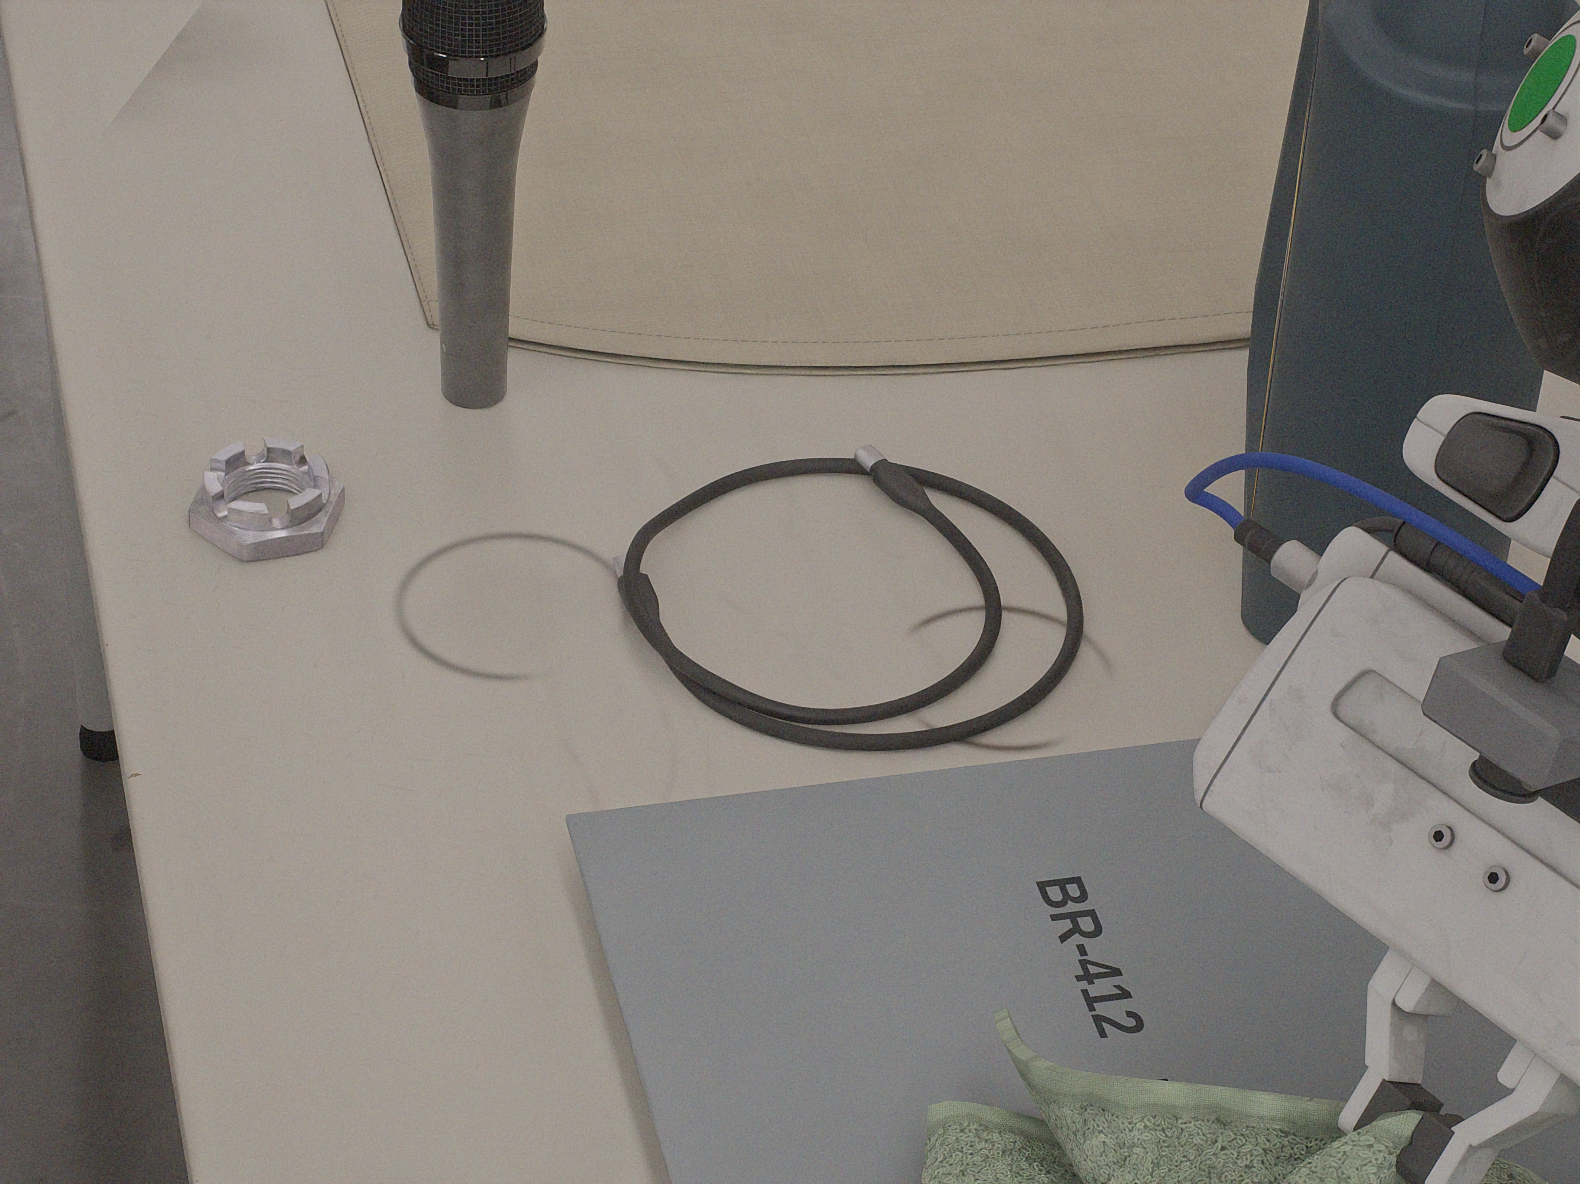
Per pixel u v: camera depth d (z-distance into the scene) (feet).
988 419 4.662
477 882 4.008
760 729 4.194
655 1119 3.680
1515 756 2.977
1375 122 3.879
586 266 4.847
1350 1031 3.810
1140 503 4.549
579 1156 3.724
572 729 4.198
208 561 4.389
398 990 3.884
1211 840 4.013
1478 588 3.300
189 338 4.715
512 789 4.120
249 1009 3.854
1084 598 4.409
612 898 3.907
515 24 4.298
